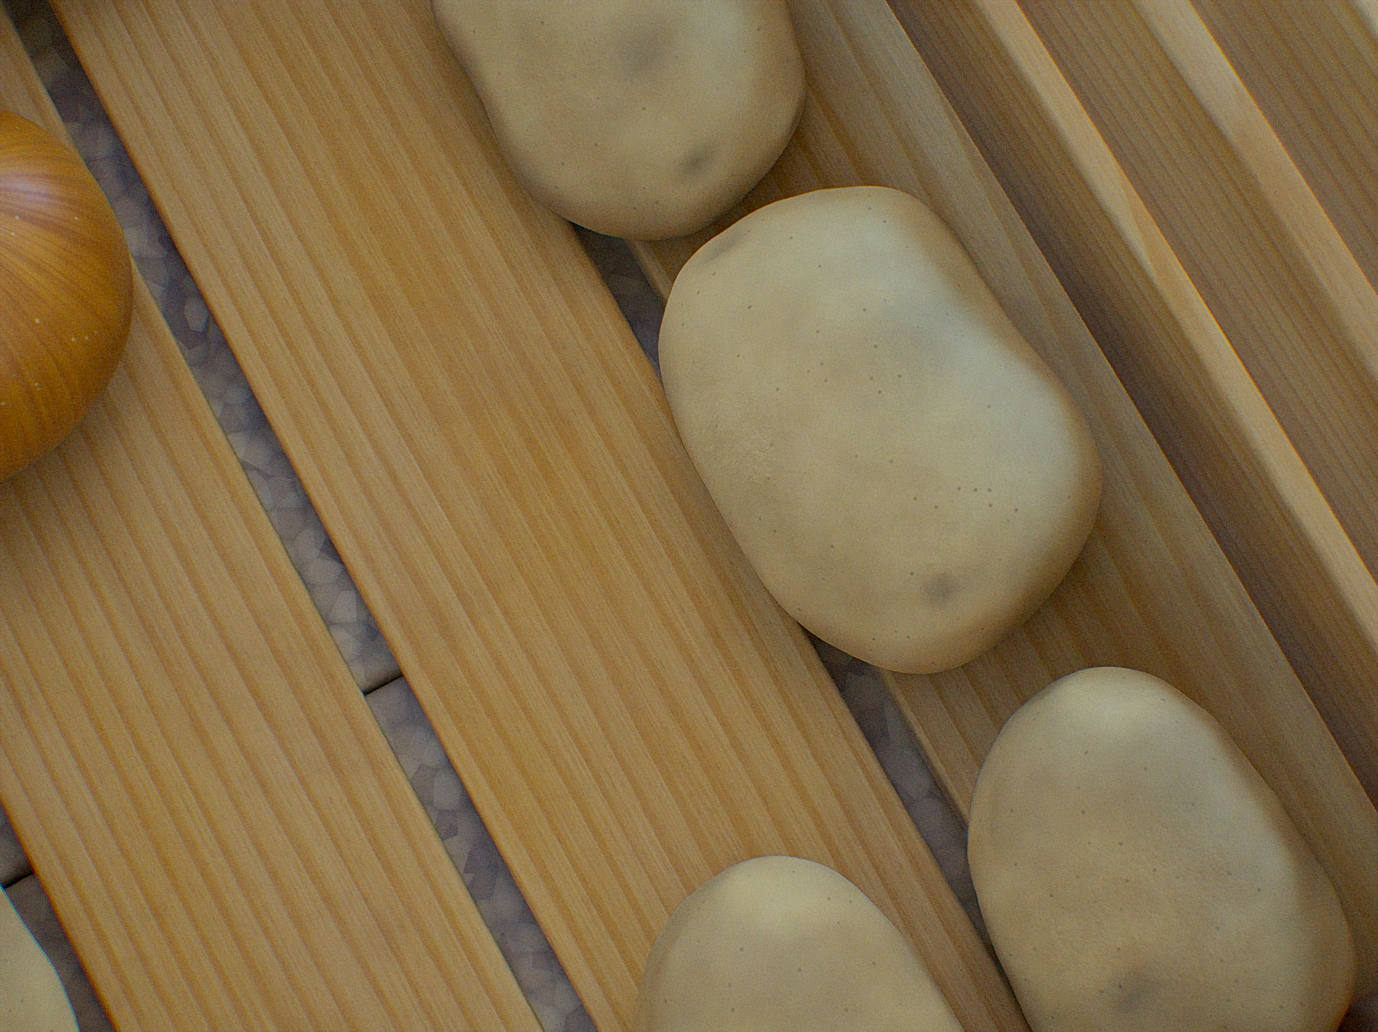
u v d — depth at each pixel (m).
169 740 0.473
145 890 0.467
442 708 0.476
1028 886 0.435
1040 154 0.462
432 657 0.478
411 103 0.501
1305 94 0.348
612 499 0.485
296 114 0.500
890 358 0.440
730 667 0.479
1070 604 0.483
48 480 0.483
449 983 0.465
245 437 0.498
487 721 0.476
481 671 0.477
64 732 0.473
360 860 0.469
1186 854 0.428
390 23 0.505
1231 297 0.411
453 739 0.475
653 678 0.478
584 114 0.465
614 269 0.507
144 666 0.476
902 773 0.488
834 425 0.438
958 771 0.476
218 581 0.480
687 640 0.480
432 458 0.486
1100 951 0.431
